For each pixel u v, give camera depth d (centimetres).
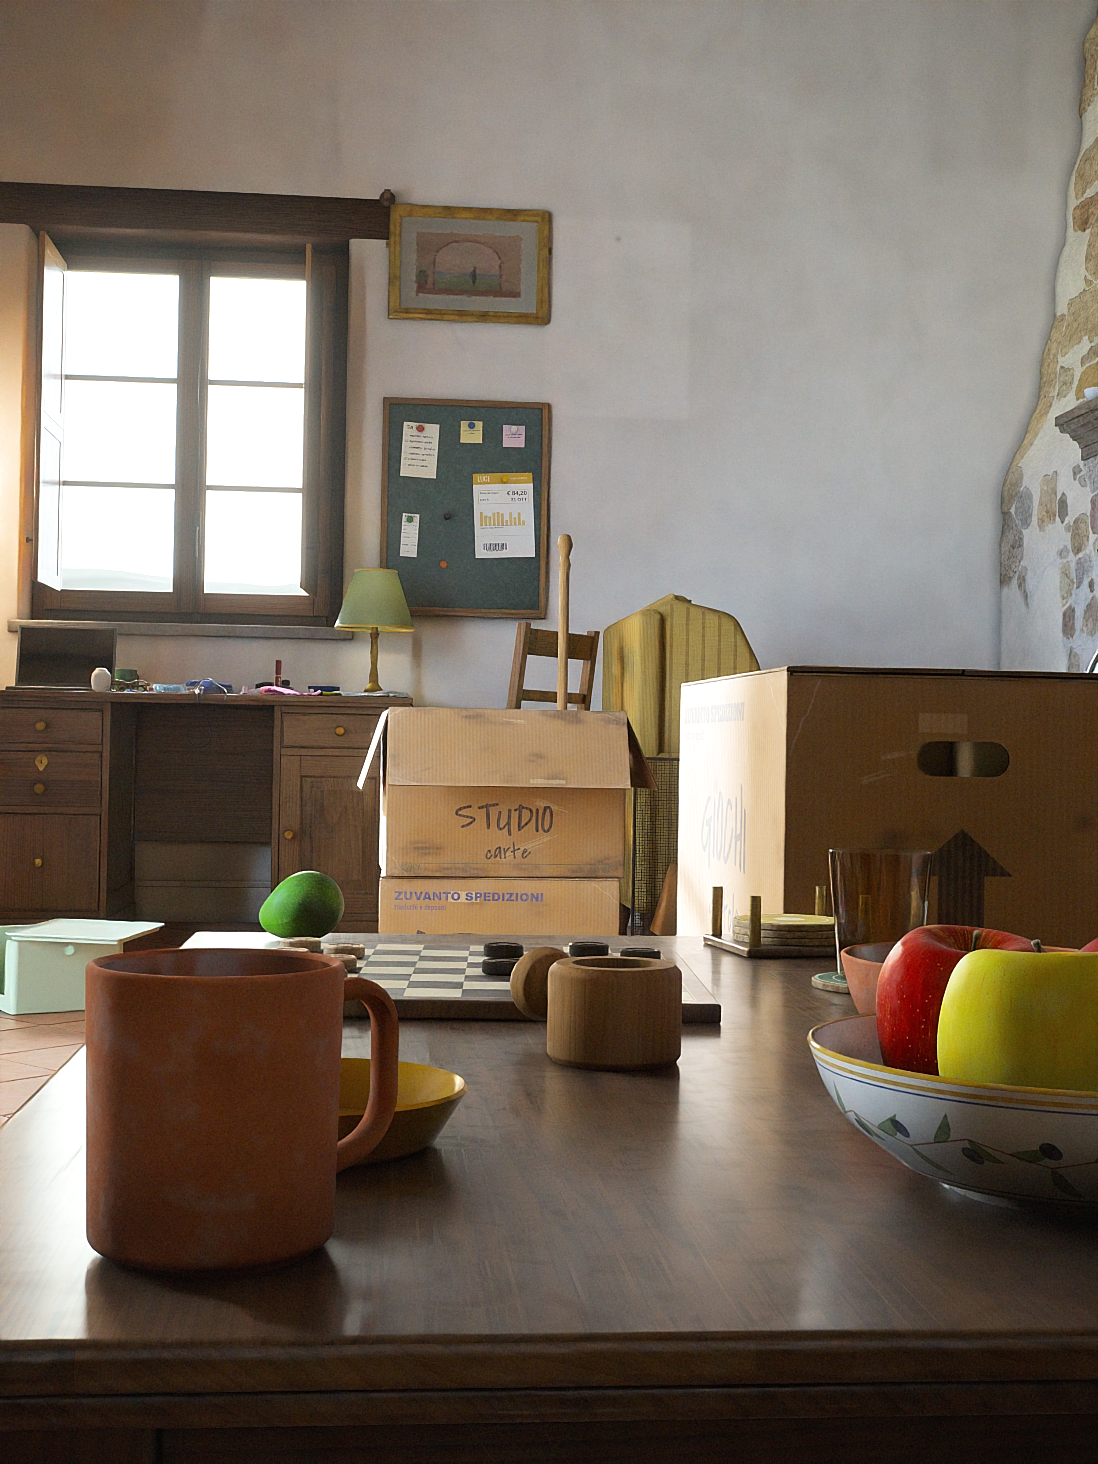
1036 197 651.7
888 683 171.0
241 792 616.6
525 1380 50.5
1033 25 652.4
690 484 638.9
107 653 596.9
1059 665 590.7
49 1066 339.5
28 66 619.3
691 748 212.1
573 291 635.8
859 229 645.6
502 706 631.8
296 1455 54.0
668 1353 50.8
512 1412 51.1
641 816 504.1
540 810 372.5
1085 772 173.4
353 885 560.2
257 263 641.3
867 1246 60.5
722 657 508.7
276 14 627.3
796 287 643.2
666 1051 93.6
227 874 622.4
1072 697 173.3
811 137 644.3
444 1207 64.6
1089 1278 57.3
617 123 637.9
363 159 629.5
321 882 148.5
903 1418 55.8
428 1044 100.0
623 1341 50.8
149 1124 55.2
